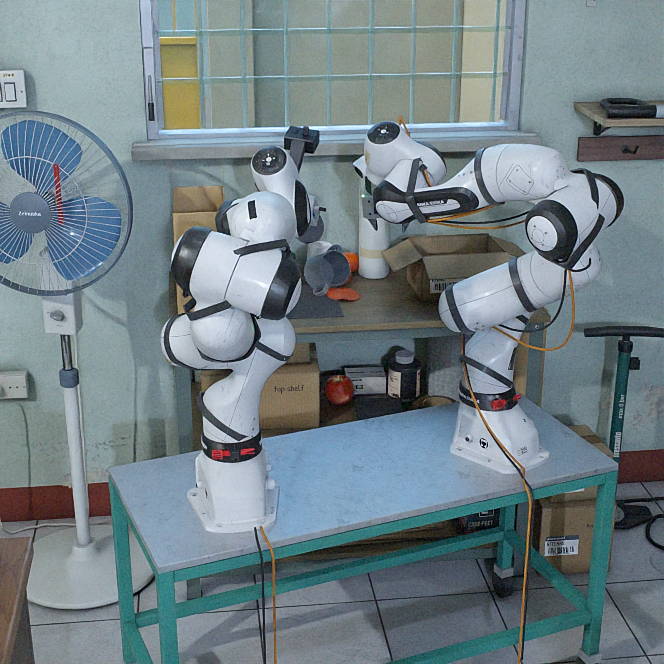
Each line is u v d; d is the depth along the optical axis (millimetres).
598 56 3031
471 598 2963
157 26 2922
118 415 3239
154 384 3218
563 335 3321
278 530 2178
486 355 2400
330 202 3087
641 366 3390
